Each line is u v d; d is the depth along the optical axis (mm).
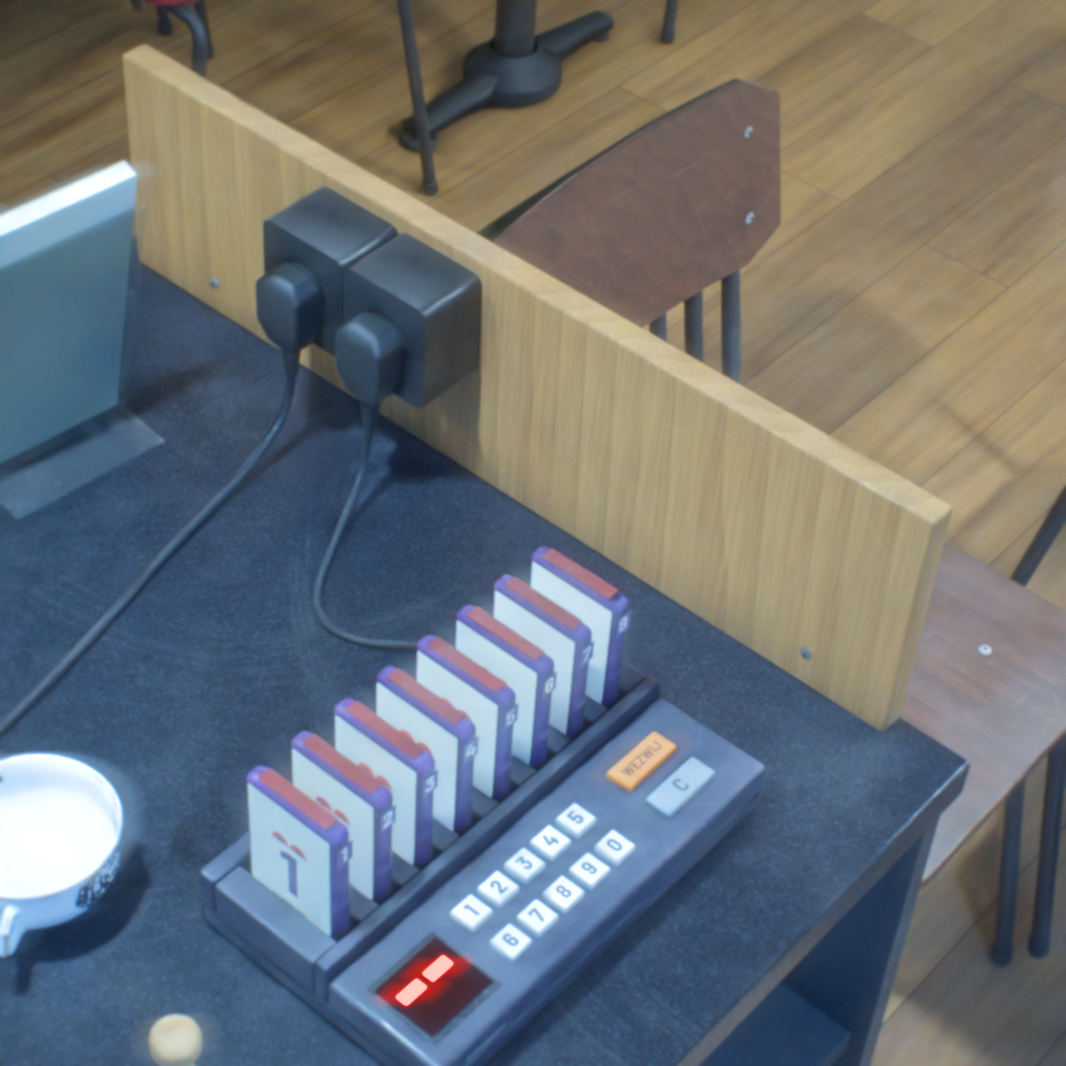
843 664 1334
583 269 1808
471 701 1203
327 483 1471
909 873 1397
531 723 1234
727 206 1922
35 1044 1161
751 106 1888
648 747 1273
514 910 1193
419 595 1404
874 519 1254
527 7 3344
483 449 1463
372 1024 1143
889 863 1301
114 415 1507
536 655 1207
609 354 1332
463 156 3334
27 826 1244
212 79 3442
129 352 1553
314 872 1145
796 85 3518
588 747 1268
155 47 3495
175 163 1530
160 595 1392
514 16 3350
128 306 1589
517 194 3274
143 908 1225
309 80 3454
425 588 1408
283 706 1333
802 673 1364
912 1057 2269
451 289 1364
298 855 1147
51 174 3247
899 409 2980
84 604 1383
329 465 1483
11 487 1452
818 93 3505
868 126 3448
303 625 1380
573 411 1382
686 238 1901
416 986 1155
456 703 1215
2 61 3445
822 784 1313
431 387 1391
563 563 1258
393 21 3585
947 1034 2291
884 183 3343
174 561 1413
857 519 1263
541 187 3289
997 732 1878
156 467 1473
